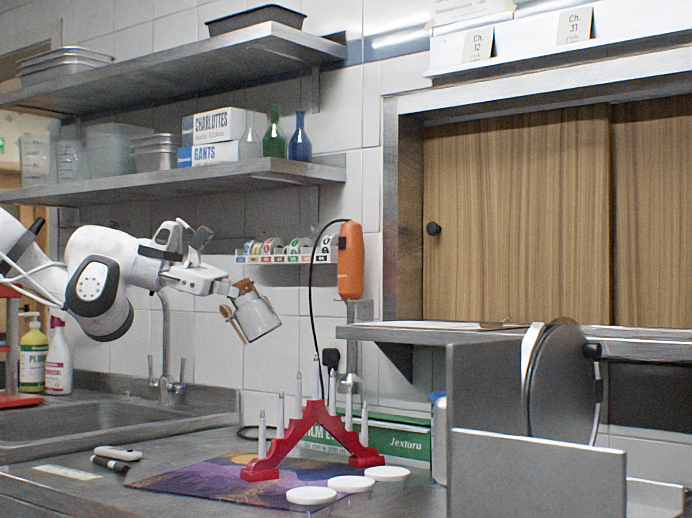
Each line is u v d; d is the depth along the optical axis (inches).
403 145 77.74
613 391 63.35
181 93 95.96
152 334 98.90
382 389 77.19
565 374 50.23
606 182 68.45
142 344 100.07
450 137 78.12
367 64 79.30
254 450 73.87
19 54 121.48
